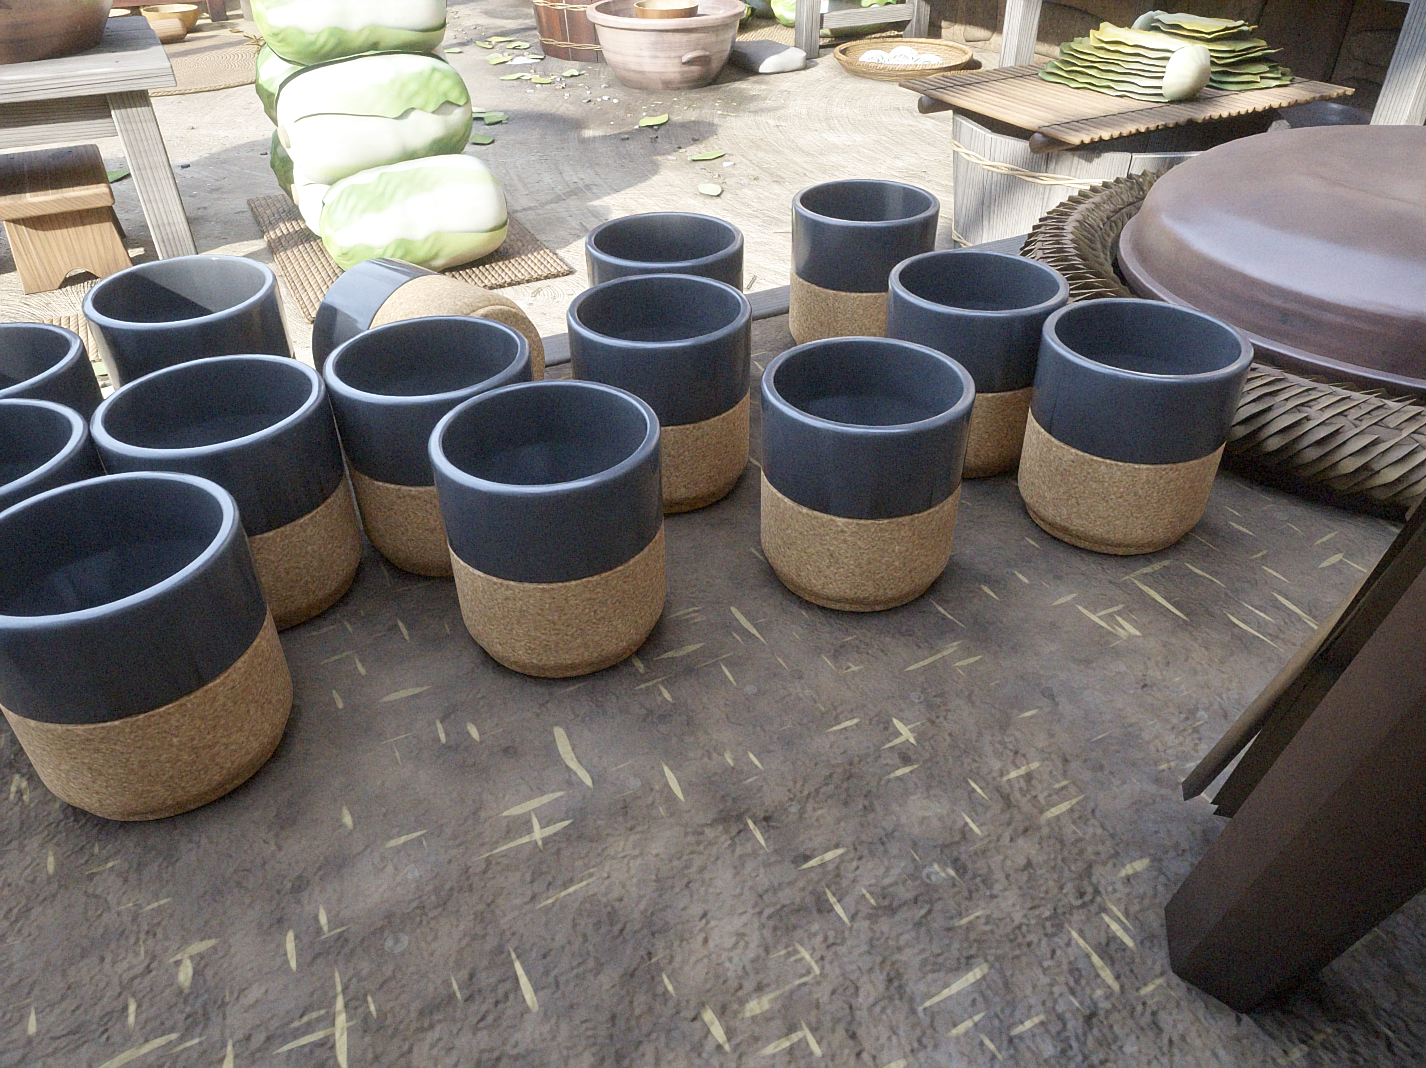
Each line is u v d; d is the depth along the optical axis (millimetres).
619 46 2691
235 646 320
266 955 295
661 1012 280
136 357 448
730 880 314
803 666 390
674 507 471
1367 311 477
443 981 288
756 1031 276
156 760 315
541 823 331
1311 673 260
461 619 414
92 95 1499
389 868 318
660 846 324
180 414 416
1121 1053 271
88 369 429
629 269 498
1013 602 420
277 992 286
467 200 1618
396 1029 277
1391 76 1643
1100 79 1587
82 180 1645
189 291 506
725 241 545
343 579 417
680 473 456
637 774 347
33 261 1641
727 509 477
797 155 2257
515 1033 276
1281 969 253
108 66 1467
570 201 2019
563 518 339
